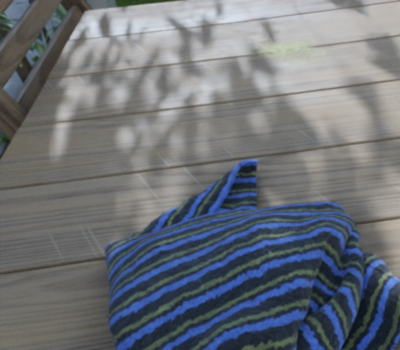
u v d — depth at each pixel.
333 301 0.380
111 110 0.693
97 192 0.564
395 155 0.567
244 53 0.789
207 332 0.352
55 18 2.000
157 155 0.607
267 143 0.606
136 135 0.643
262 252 0.389
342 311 0.376
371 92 0.672
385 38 0.784
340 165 0.563
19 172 0.604
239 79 0.729
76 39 0.877
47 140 0.650
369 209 0.506
